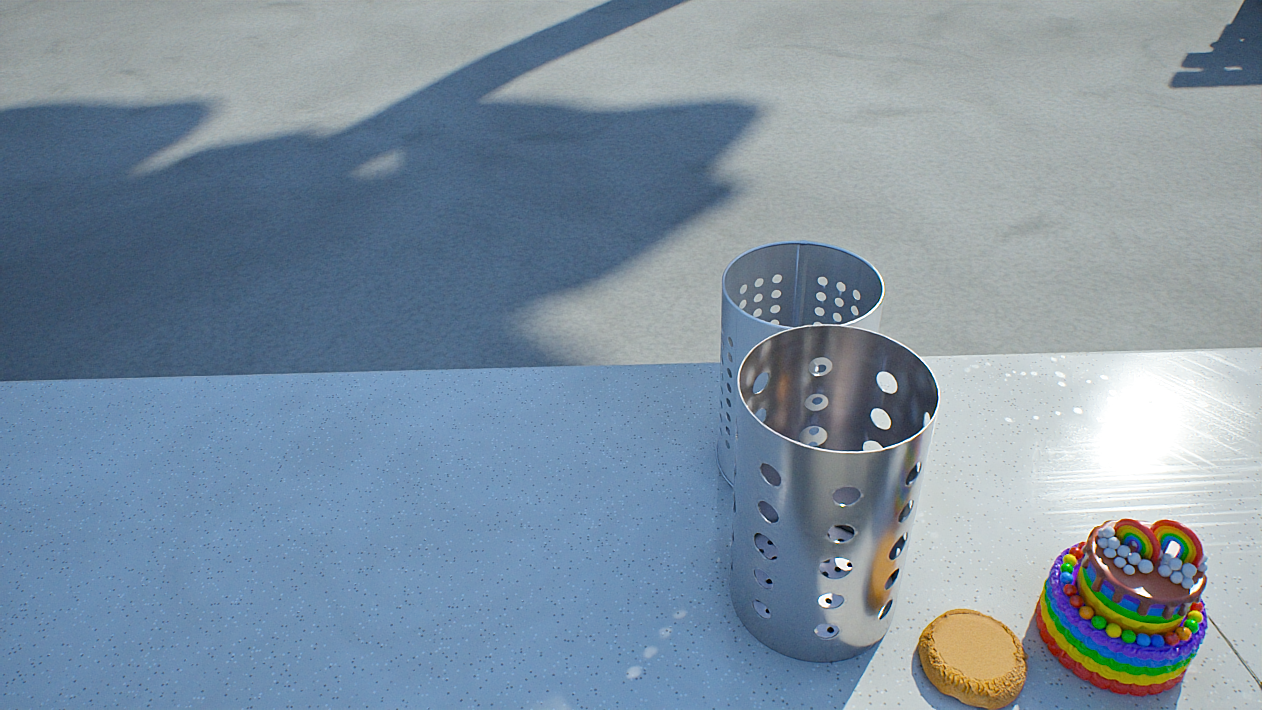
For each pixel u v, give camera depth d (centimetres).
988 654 60.3
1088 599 59.3
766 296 74.6
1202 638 57.6
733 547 62.8
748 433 54.0
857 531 53.9
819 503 52.7
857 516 53.1
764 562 58.4
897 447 50.3
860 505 52.5
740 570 62.0
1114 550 57.9
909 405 58.7
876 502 52.7
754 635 63.8
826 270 72.5
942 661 60.1
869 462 50.4
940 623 62.5
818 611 58.7
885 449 50.1
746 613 63.5
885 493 52.4
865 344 59.3
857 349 59.8
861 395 61.8
